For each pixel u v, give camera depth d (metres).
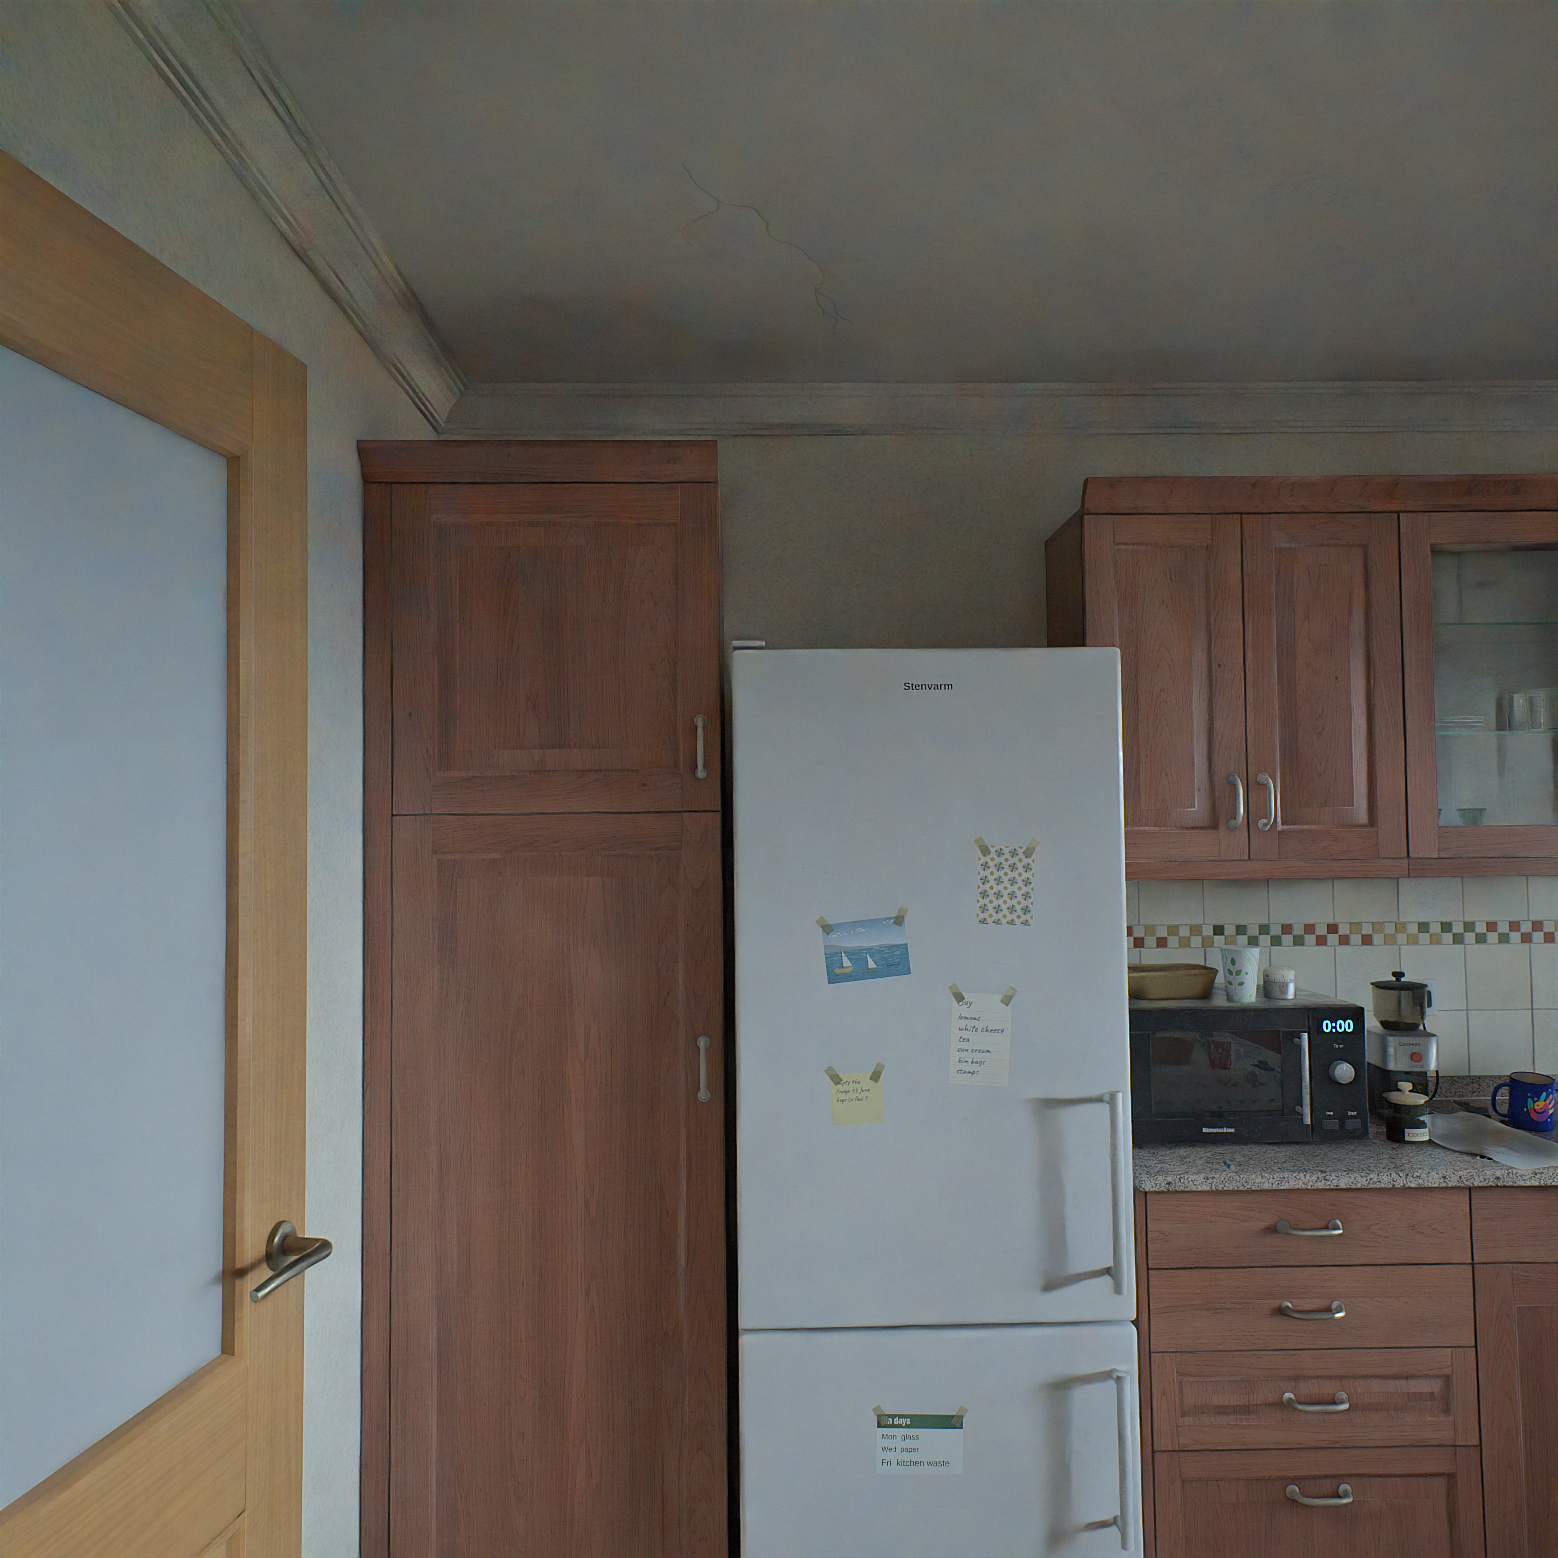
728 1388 2.446
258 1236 1.310
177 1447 1.176
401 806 2.309
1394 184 2.018
